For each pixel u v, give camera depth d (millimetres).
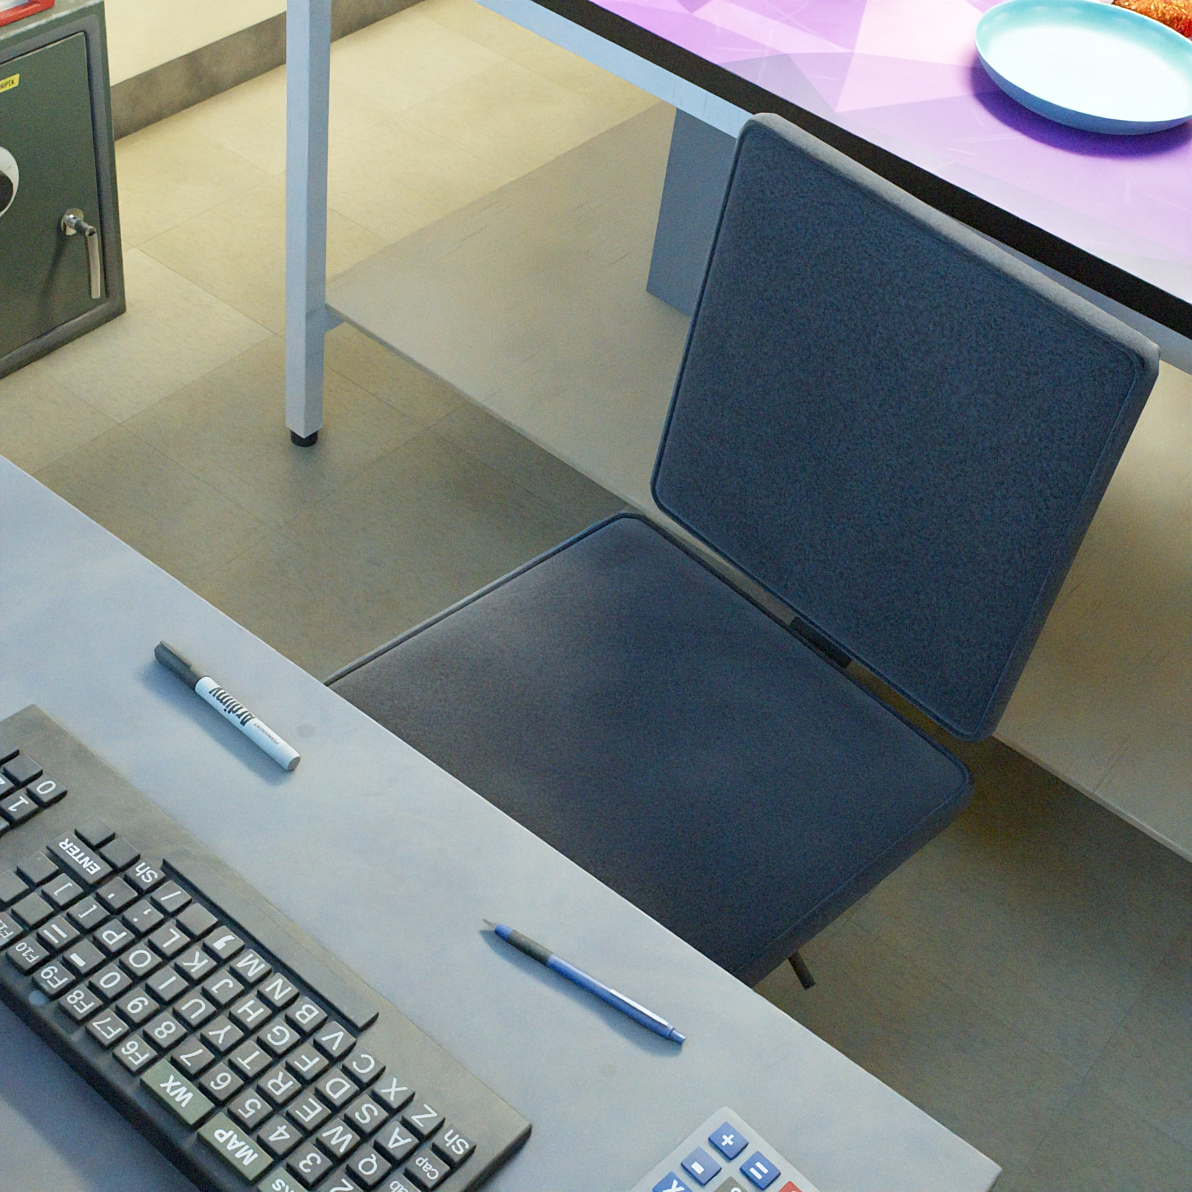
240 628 1279
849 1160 1042
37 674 1227
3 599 1272
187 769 1185
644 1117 1046
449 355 2362
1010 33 1845
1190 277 1572
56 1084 1017
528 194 2654
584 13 1817
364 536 2441
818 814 1580
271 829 1159
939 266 1469
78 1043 1010
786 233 1567
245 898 1097
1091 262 1585
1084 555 2229
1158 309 1566
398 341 2370
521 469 2576
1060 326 1415
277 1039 1027
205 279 2805
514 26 3492
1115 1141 1922
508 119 3247
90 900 1076
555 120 3263
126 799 1146
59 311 2607
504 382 2336
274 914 1099
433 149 3147
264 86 3228
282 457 2534
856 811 1591
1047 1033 2008
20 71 2327
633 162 2751
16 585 1283
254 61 3222
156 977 1044
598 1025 1085
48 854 1104
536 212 2623
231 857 1140
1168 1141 1929
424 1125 1002
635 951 1126
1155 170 1696
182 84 3107
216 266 2832
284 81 3248
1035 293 1424
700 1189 1001
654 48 1781
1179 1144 1928
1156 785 1972
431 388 2681
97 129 2483
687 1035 1088
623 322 2458
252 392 2626
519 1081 1053
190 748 1198
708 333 1681
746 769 1602
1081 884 2162
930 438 1544
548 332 2423
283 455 2537
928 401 1531
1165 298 1556
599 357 2397
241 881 1113
